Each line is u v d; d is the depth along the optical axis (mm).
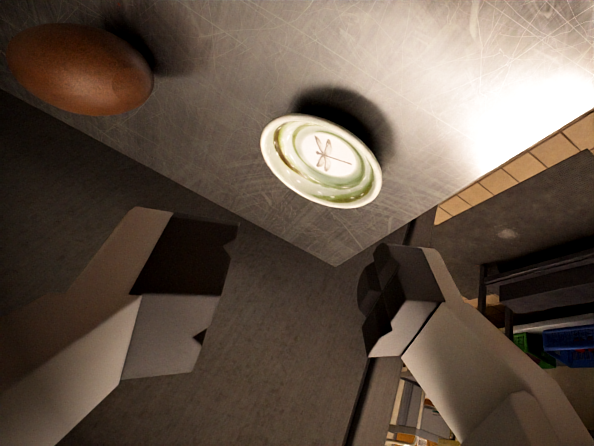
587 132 1176
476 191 1540
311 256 480
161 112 255
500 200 1540
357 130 220
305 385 389
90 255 332
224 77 213
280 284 432
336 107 210
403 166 235
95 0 193
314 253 377
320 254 376
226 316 376
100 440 275
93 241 339
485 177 1462
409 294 55
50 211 330
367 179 236
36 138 353
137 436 289
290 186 246
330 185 254
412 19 158
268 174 282
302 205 307
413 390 3562
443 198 251
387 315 60
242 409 342
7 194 317
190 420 315
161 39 203
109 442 278
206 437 315
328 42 177
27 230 313
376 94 195
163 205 395
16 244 304
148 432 294
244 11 176
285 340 401
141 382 308
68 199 344
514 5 143
